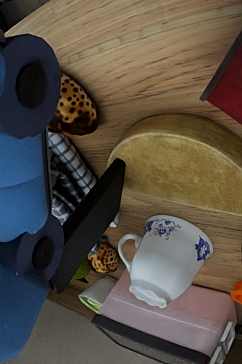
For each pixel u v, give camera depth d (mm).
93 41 208
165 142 210
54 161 314
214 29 156
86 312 733
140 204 334
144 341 369
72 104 235
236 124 198
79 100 238
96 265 444
